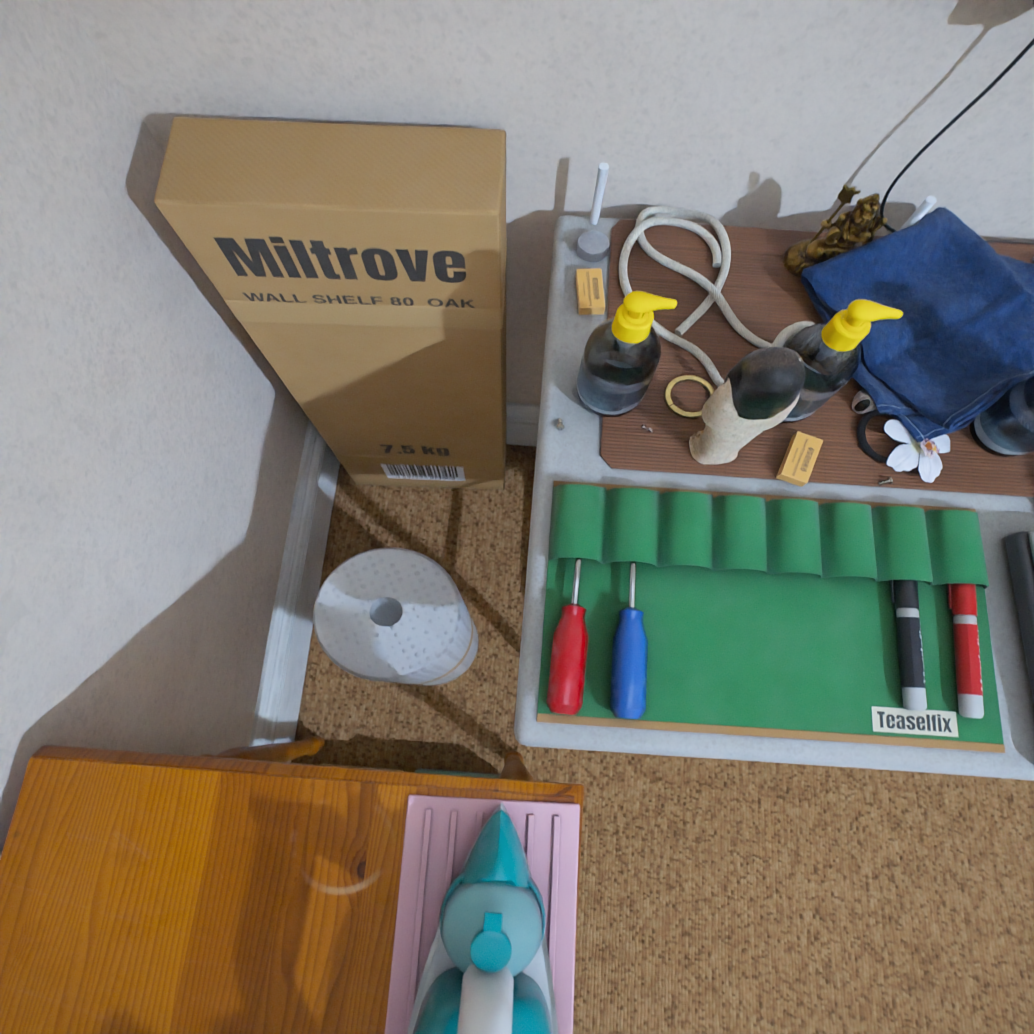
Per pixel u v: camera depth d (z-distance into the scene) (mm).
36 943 508
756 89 589
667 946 1159
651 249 692
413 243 629
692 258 699
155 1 550
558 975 502
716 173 685
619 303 682
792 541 594
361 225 606
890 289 659
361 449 1183
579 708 555
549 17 538
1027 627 579
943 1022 1134
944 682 578
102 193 614
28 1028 493
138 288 681
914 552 591
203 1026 494
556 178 706
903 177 674
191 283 784
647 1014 1130
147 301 699
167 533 780
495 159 602
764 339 673
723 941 1162
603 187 660
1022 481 632
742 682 576
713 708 570
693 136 642
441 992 458
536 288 903
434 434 1102
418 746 1248
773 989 1143
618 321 517
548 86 599
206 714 920
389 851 528
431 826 531
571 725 567
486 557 1354
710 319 679
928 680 578
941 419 606
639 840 1207
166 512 774
